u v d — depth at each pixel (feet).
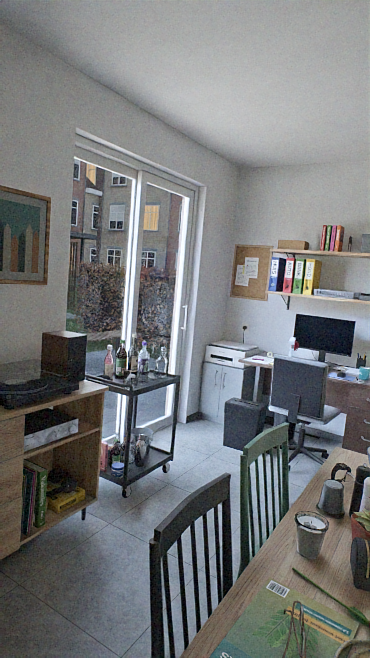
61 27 6.650
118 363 9.367
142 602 6.151
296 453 11.161
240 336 14.687
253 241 14.212
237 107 9.202
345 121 9.459
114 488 9.240
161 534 3.188
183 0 5.730
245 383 13.322
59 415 7.465
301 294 12.474
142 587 6.441
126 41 6.898
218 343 13.926
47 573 6.558
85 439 8.059
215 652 2.652
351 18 5.802
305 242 12.632
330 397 12.599
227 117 9.834
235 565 7.110
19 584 6.290
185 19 6.158
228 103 9.030
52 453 8.587
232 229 14.483
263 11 5.817
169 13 6.047
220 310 14.575
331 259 12.902
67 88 7.912
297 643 2.637
